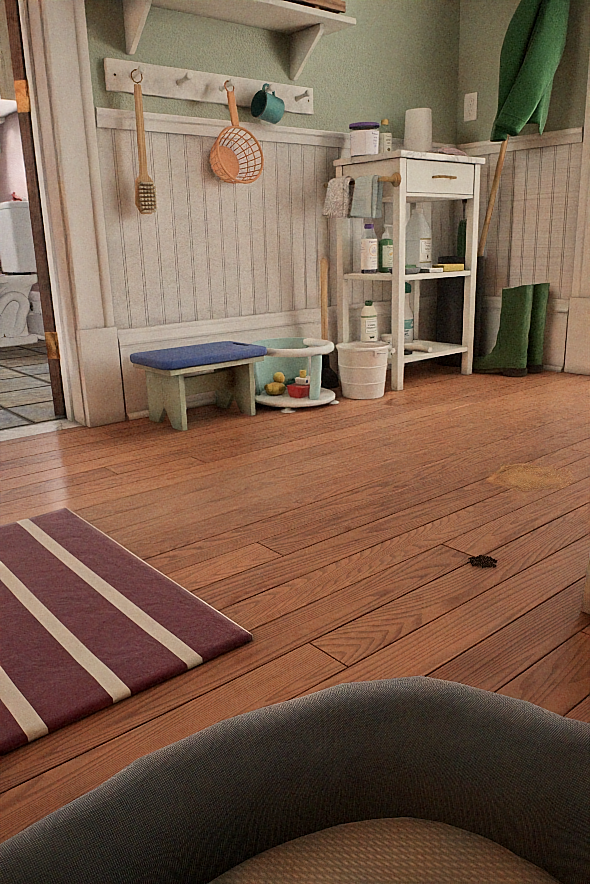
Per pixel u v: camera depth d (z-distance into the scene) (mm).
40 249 2215
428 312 3209
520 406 2355
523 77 2503
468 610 1074
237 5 2135
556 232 2856
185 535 1382
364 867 544
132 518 1476
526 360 2832
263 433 2108
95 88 2060
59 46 1957
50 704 861
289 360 2604
